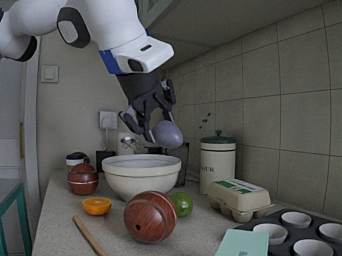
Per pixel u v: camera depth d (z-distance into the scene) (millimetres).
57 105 1055
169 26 657
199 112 957
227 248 245
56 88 1051
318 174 468
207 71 899
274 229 377
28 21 472
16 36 562
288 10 500
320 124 468
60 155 1064
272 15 540
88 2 307
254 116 671
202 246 377
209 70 887
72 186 626
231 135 770
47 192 646
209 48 863
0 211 579
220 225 463
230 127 775
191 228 454
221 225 463
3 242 557
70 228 427
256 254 225
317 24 457
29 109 983
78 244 366
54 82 1039
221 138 666
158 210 372
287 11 506
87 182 631
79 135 1105
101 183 793
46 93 1030
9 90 1182
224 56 798
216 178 657
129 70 364
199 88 955
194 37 748
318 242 295
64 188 704
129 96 419
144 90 406
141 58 335
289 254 283
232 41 754
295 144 534
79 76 1099
